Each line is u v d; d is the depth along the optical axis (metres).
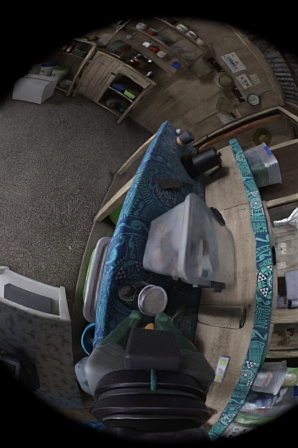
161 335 0.070
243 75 0.680
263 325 0.320
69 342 0.241
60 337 0.226
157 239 0.463
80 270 0.838
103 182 1.200
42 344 0.163
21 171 0.541
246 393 0.163
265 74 0.506
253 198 0.564
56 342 0.206
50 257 0.726
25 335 0.130
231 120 1.458
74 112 0.902
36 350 0.132
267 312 0.335
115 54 0.405
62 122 0.805
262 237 0.473
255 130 1.477
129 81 0.992
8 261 0.425
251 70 0.549
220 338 0.439
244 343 0.356
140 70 0.731
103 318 0.277
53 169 0.799
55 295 0.590
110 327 0.281
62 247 0.821
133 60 0.536
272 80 0.528
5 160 0.371
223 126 1.612
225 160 0.868
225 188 0.778
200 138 1.928
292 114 0.677
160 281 0.455
